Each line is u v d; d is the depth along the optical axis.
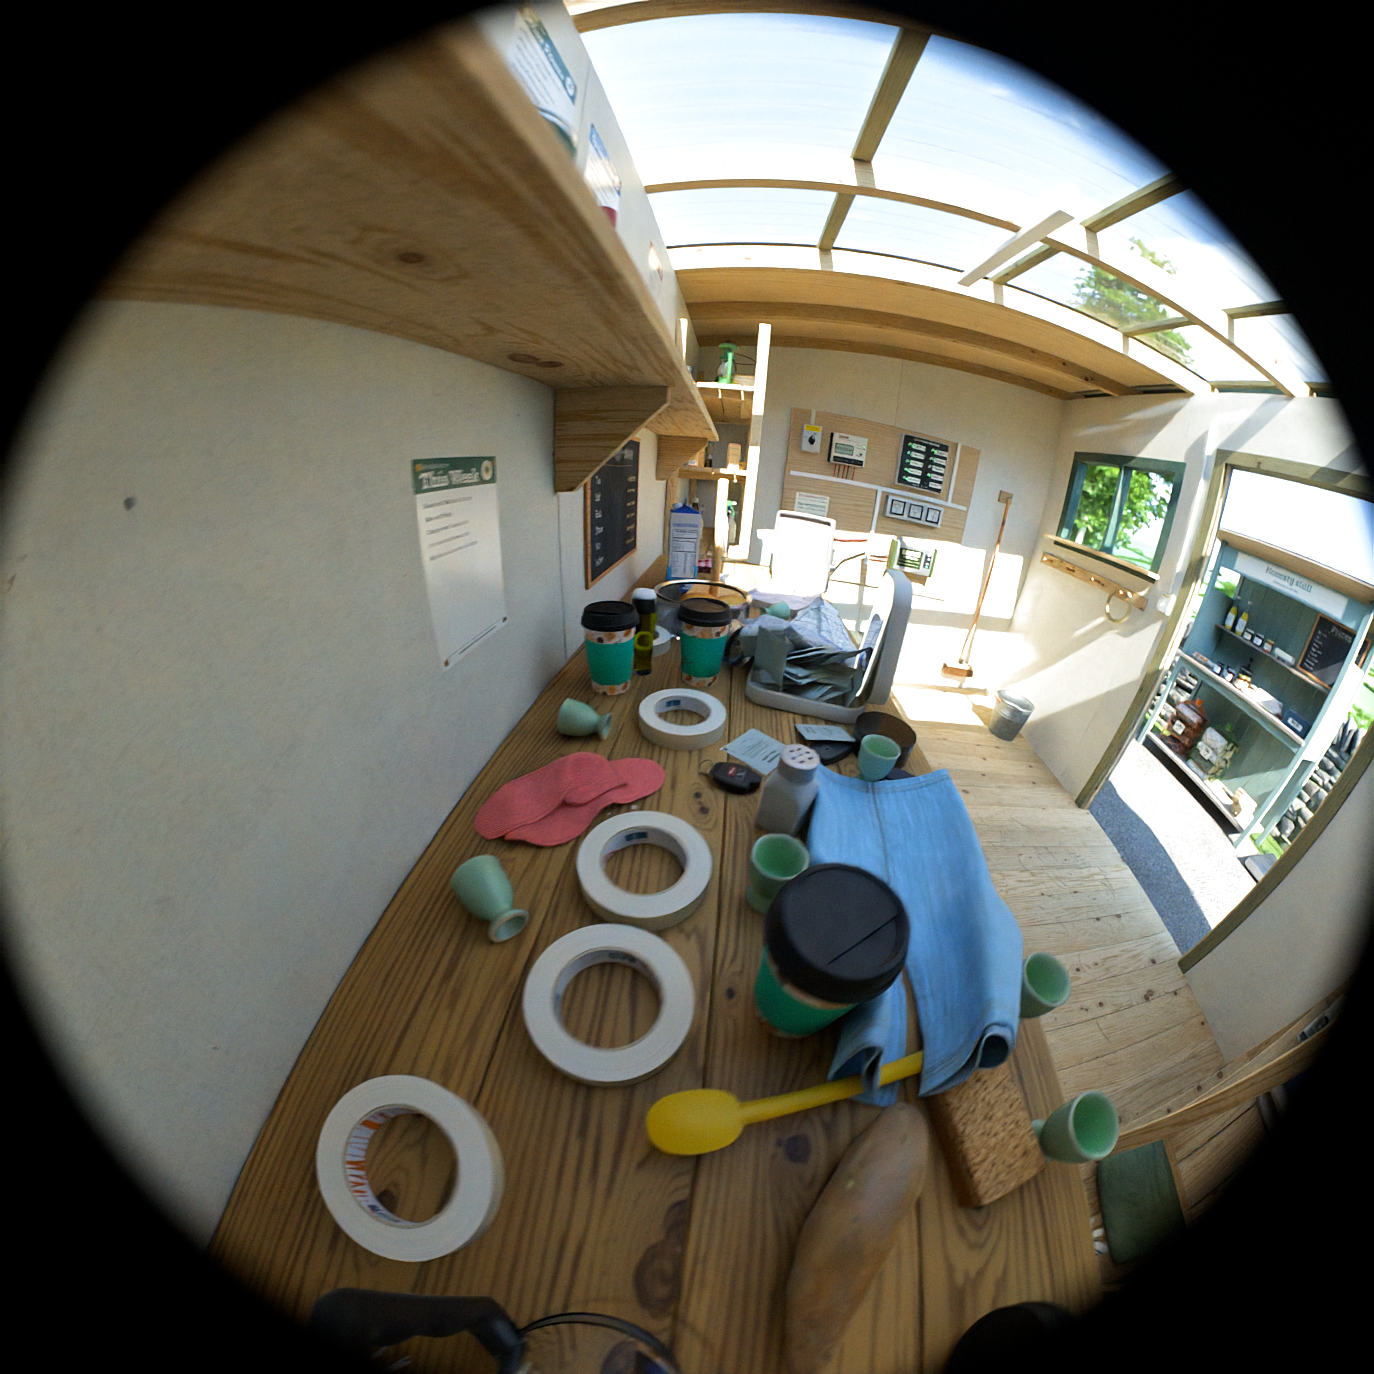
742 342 1.928
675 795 0.479
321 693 0.240
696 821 0.446
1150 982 0.833
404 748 0.343
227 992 0.139
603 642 0.606
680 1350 0.069
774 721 0.627
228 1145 0.091
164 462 0.092
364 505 0.248
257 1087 0.134
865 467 2.192
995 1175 0.126
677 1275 0.112
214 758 0.154
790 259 0.962
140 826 0.103
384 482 0.261
